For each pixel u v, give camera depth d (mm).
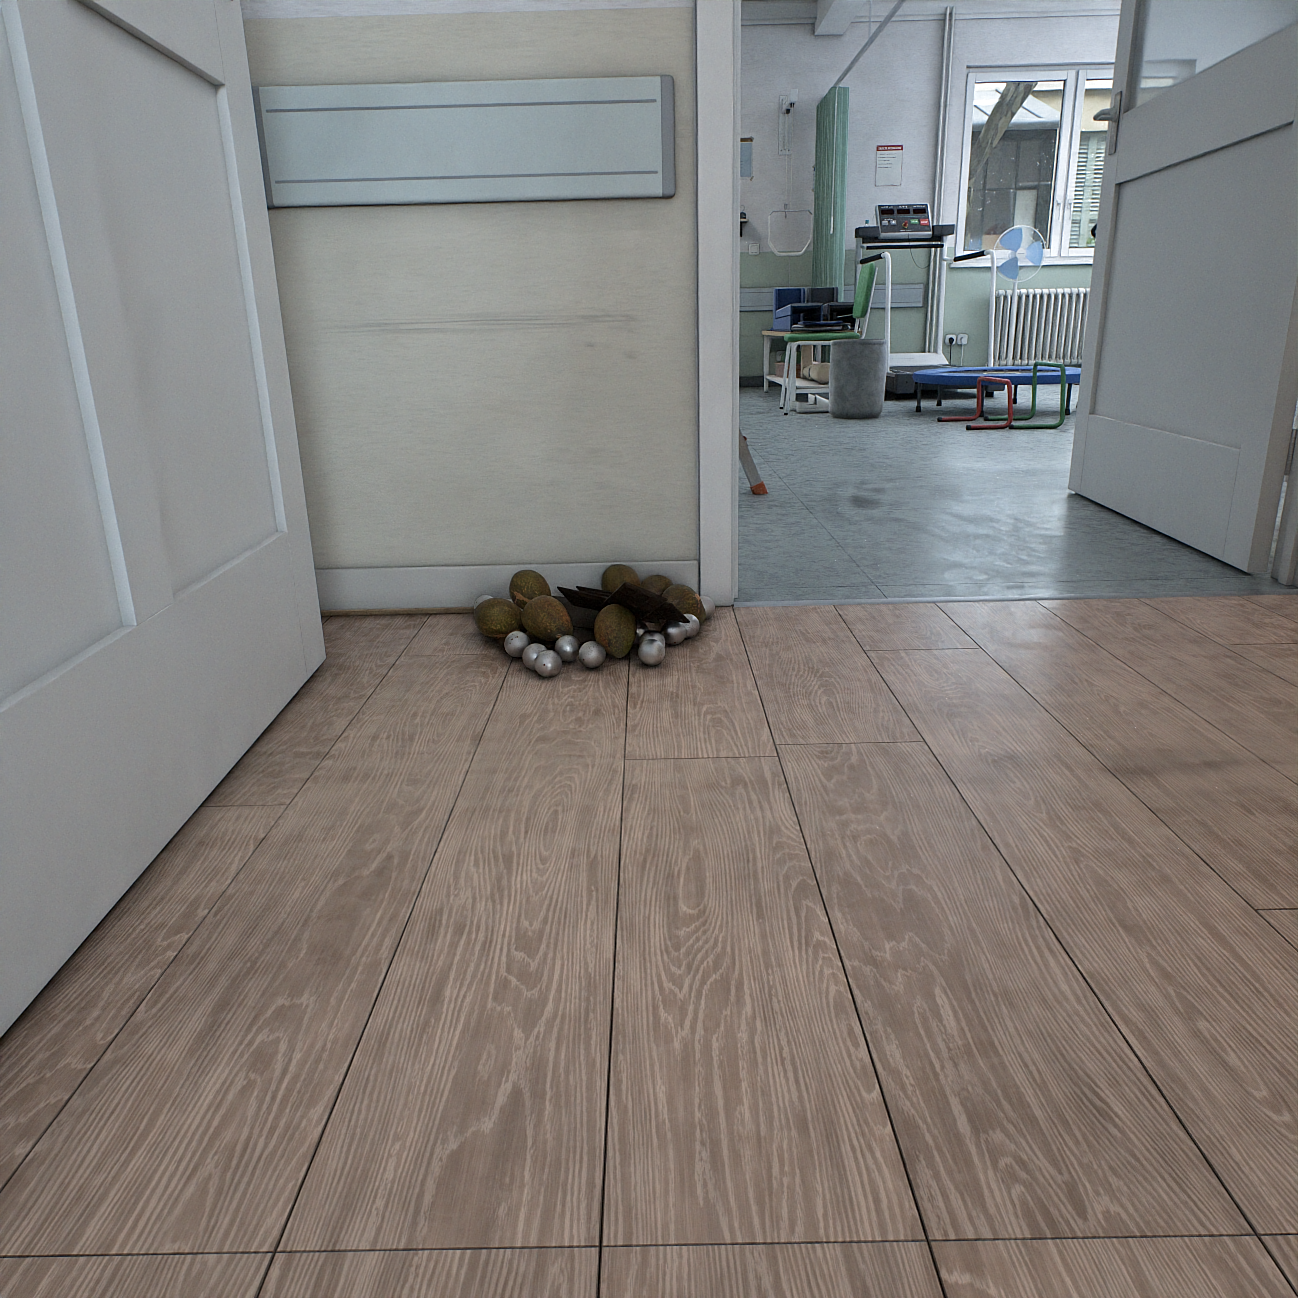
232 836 1072
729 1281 559
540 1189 622
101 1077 726
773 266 8230
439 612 1896
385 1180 631
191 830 1087
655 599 1555
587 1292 555
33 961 802
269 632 1368
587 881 967
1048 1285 552
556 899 938
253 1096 704
